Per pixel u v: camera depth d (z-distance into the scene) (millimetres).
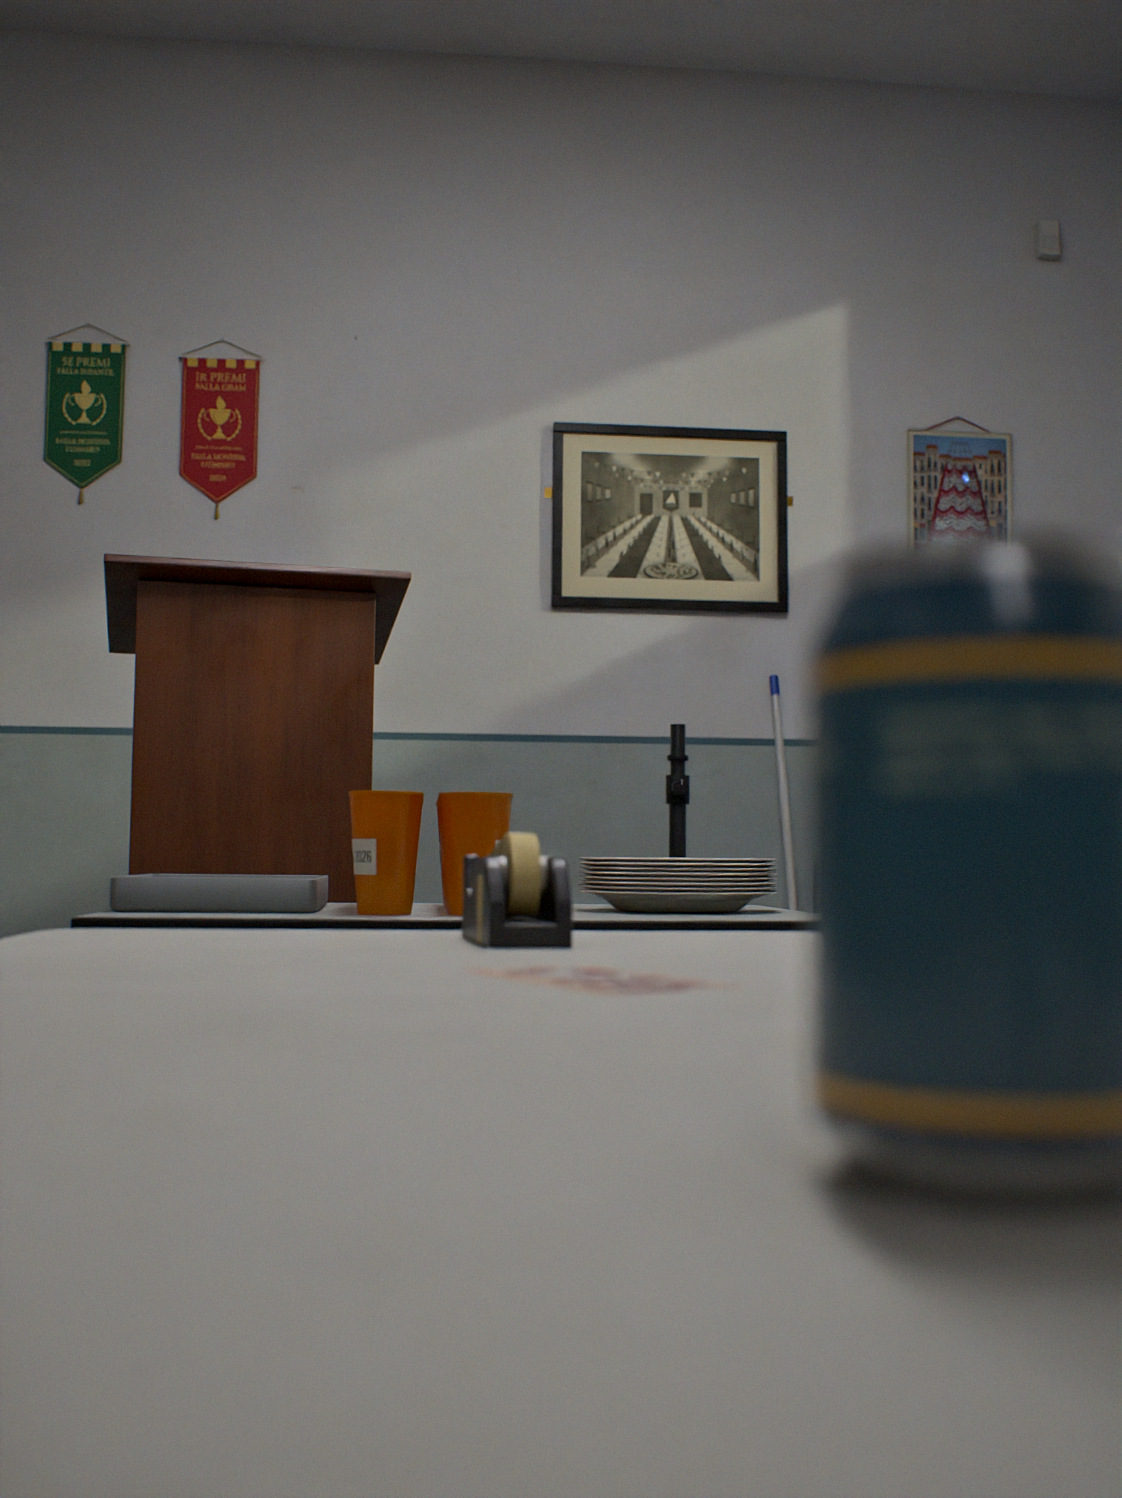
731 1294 194
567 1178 264
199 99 3844
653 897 1513
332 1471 136
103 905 3658
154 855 2612
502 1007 564
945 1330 179
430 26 3796
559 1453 141
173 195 3817
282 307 3823
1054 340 4040
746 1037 475
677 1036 477
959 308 4018
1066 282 4057
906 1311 186
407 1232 225
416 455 3829
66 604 3707
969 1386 159
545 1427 148
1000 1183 236
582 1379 161
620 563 3852
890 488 3956
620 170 3948
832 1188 257
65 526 3722
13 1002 559
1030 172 4073
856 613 257
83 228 3786
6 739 3665
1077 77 4000
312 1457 139
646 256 3937
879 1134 244
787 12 3715
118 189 3803
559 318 3898
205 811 2642
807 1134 308
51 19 3755
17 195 3774
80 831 3667
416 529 3814
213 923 1330
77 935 1017
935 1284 198
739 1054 434
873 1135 245
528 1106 340
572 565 3838
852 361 3973
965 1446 143
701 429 3892
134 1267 203
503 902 924
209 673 2662
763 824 3848
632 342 3914
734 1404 154
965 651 241
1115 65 3933
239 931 1097
